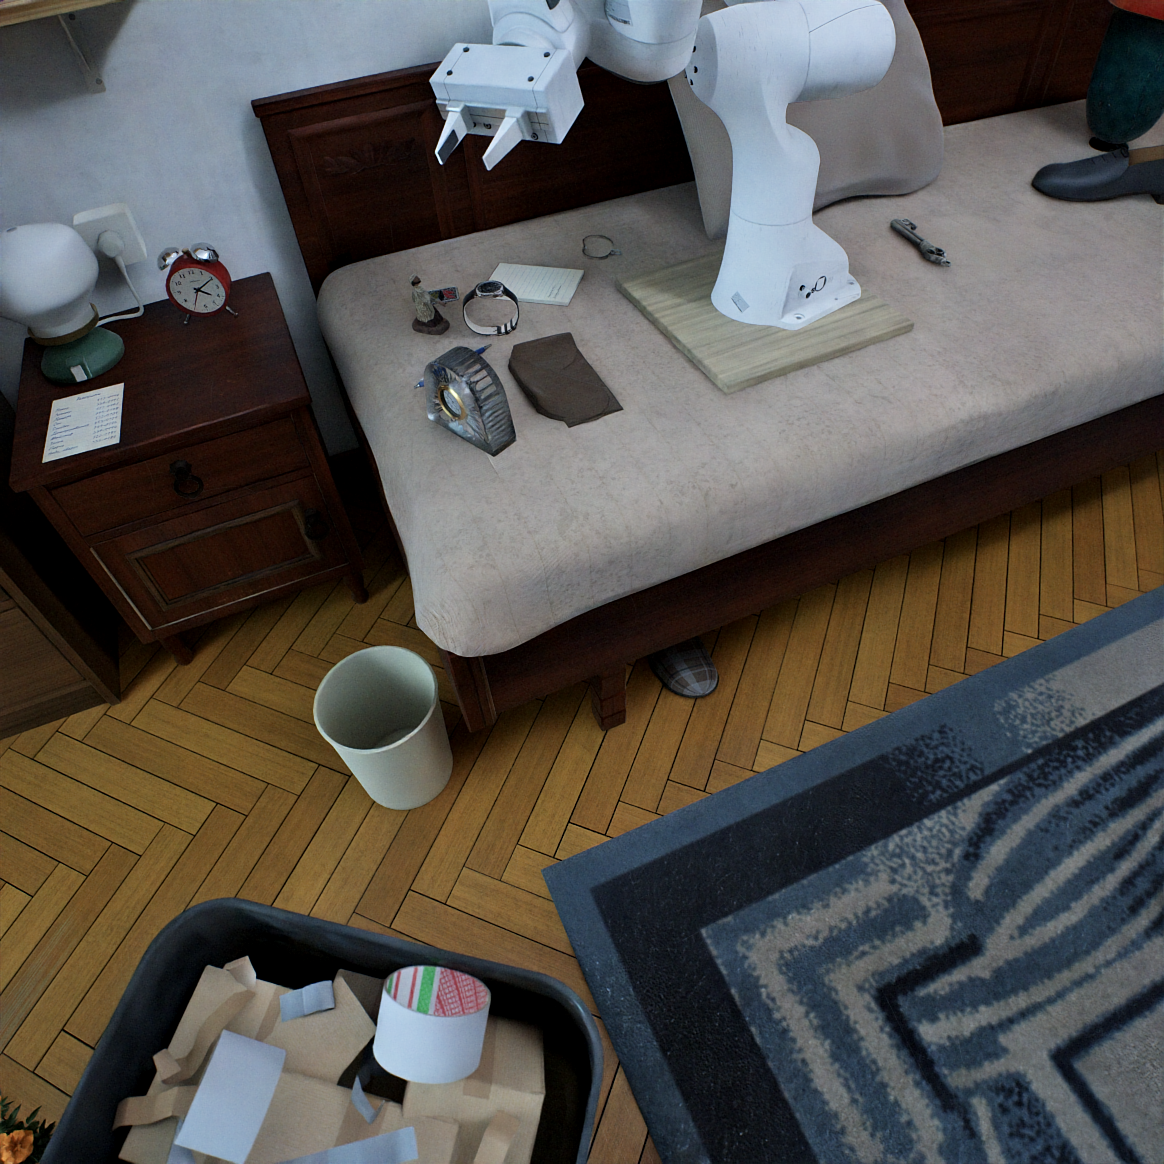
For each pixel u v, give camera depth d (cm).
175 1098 58.1
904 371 107.0
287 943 71.5
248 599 136.1
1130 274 121.7
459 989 63.9
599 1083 56.4
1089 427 122.8
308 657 143.9
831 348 108.7
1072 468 130.2
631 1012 103.0
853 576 150.0
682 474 95.9
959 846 114.9
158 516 117.5
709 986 104.6
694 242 133.1
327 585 154.9
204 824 123.6
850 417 101.4
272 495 123.3
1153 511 157.2
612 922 110.7
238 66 115.3
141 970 62.8
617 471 96.6
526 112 72.2
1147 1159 88.3
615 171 146.4
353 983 71.5
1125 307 115.4
